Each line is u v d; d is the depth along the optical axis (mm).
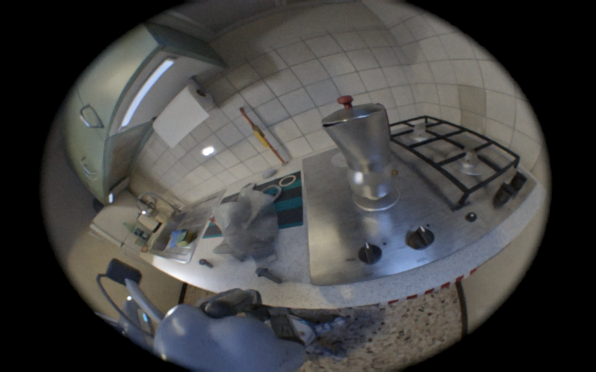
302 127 493
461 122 224
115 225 535
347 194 295
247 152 576
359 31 158
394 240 169
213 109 418
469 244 88
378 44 193
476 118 151
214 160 603
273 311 80
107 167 268
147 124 323
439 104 271
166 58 89
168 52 77
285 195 404
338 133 139
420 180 223
